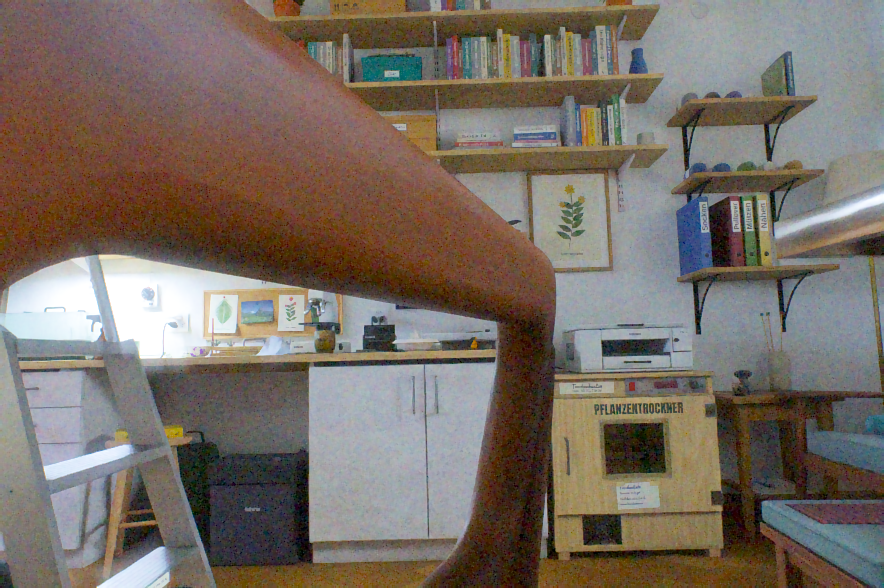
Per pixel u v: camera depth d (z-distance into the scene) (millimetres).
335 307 2488
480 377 2161
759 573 1943
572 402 2149
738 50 2871
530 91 2679
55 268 2810
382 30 2727
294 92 105
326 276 132
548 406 414
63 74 67
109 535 2085
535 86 2630
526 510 405
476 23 2690
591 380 2173
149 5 76
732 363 2720
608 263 2754
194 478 2517
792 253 494
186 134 84
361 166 131
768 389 2706
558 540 2118
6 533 779
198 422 2728
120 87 74
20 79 63
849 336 2725
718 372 2717
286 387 2738
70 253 76
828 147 2816
